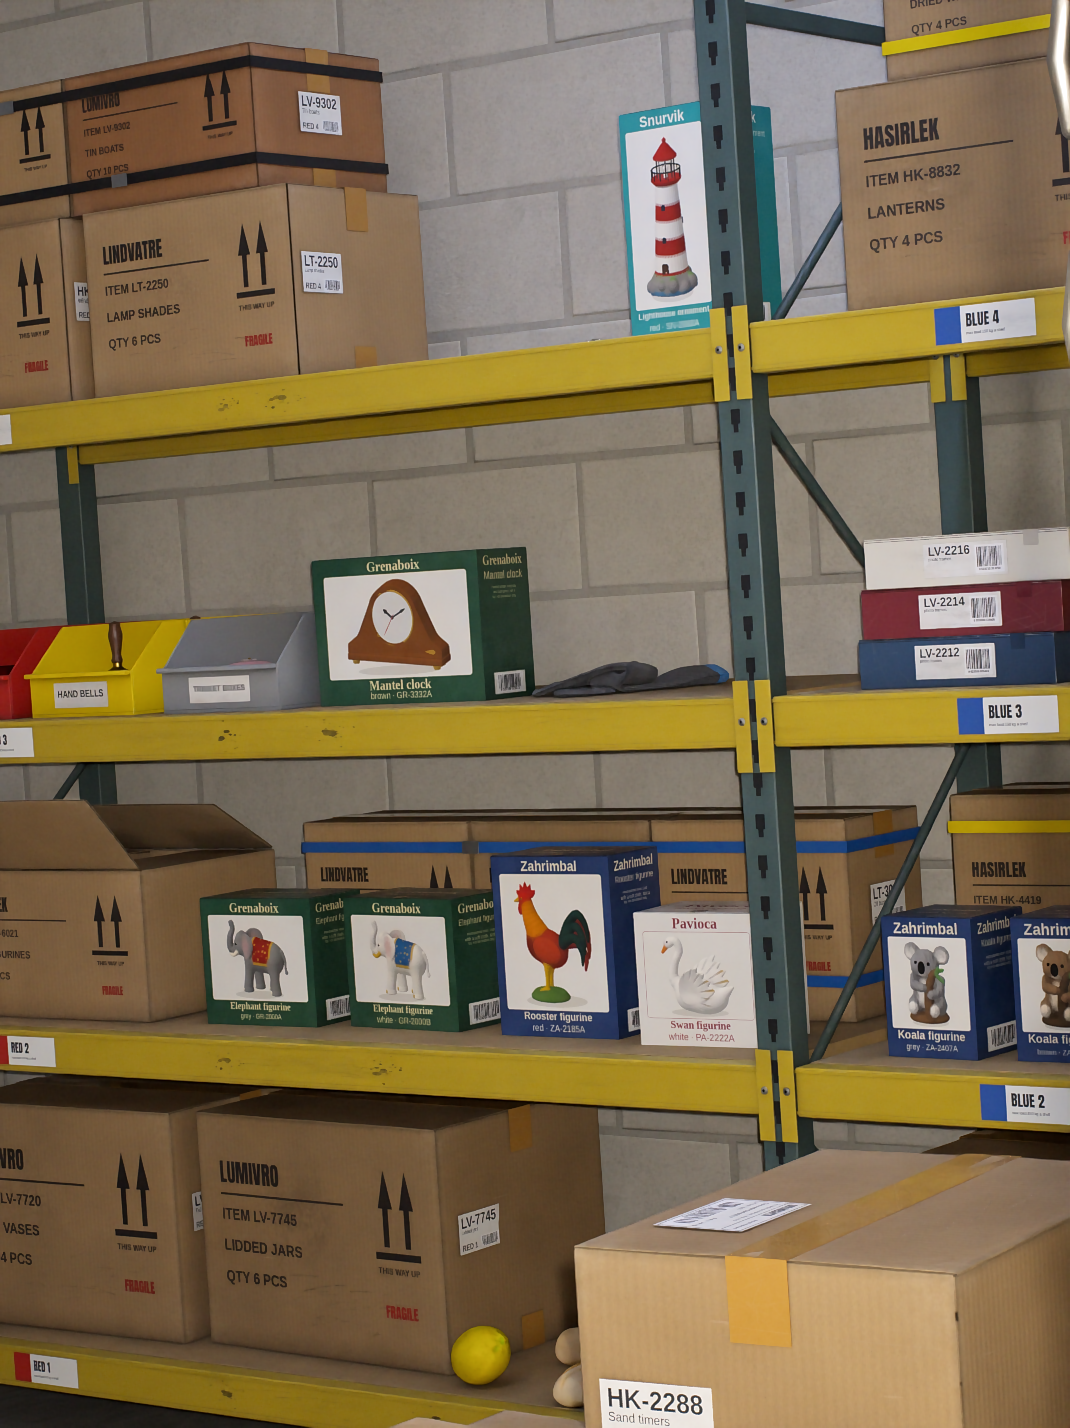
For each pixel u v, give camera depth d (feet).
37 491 18.013
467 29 16.005
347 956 14.973
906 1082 12.679
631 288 13.475
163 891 15.652
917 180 12.645
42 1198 16.066
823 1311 7.262
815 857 14.135
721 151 12.871
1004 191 12.434
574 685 14.312
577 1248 7.614
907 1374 7.159
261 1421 16.015
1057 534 12.397
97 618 17.576
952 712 12.439
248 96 14.757
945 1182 8.070
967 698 12.394
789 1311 7.307
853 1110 12.834
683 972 13.695
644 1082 13.432
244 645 15.590
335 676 14.770
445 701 14.426
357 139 15.316
